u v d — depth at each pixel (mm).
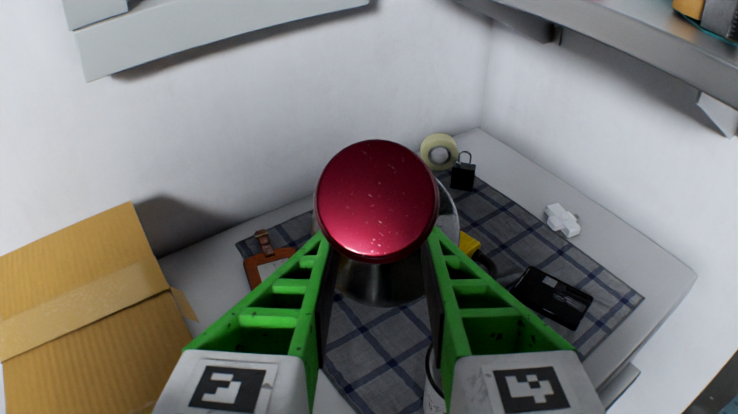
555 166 758
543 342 96
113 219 466
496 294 115
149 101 501
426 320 523
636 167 625
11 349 330
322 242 147
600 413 72
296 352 92
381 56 661
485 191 699
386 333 510
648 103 572
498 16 576
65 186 484
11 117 408
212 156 587
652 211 625
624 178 650
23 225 469
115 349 344
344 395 451
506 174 733
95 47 383
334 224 118
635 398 756
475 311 107
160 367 334
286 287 120
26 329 349
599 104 642
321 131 669
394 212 118
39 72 406
